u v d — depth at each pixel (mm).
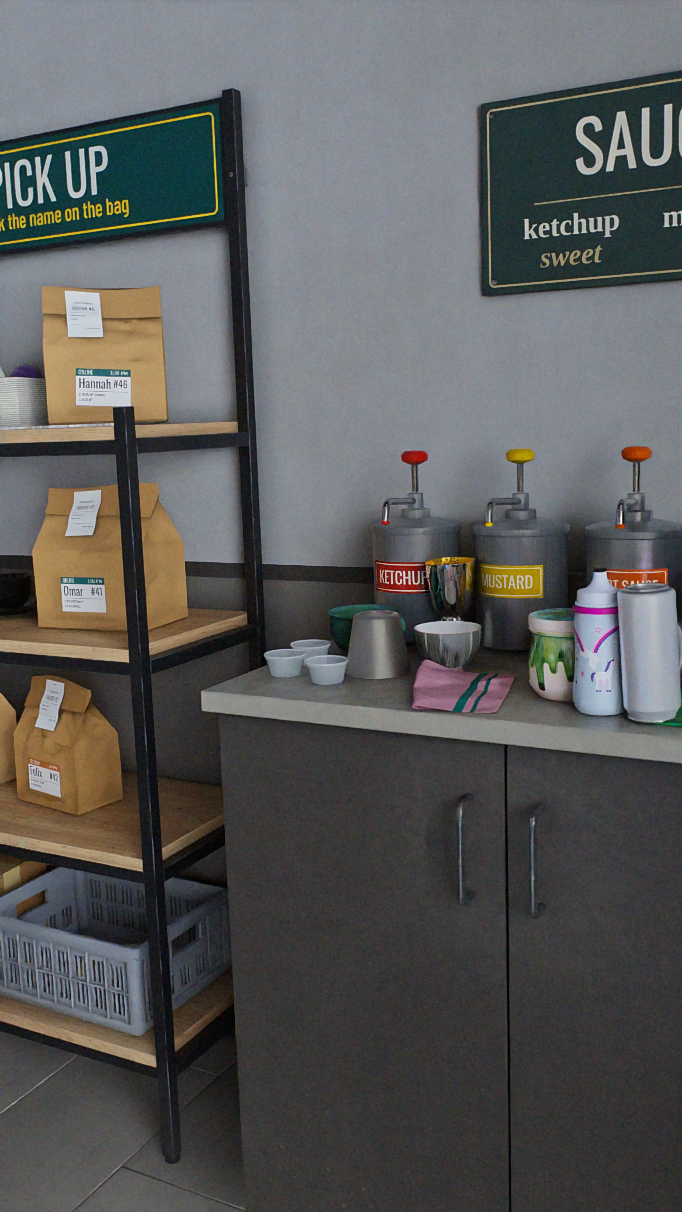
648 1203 1393
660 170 1701
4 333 2379
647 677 1304
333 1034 1580
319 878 1549
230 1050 2337
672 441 1771
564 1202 1449
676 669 1311
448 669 1613
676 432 1766
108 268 2226
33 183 2232
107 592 1997
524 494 1757
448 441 1947
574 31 1741
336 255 1991
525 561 1714
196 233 2119
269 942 1607
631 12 1698
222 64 2037
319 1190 1636
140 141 2099
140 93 2128
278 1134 1656
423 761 1444
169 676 2316
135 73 2126
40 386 2058
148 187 2107
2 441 1901
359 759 1488
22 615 2219
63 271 2279
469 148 1848
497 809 1405
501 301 1864
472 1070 1482
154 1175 1953
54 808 2160
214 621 2078
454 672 1606
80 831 2045
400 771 1462
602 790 1337
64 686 2162
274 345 2078
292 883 1571
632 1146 1391
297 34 1959
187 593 2261
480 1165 1500
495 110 1803
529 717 1371
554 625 1416
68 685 2154
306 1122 1628
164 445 1861
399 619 1624
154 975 1929
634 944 1348
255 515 2115
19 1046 2379
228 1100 2164
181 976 2221
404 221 1921
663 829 1309
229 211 2029
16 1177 1960
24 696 2518
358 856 1513
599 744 1307
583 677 1366
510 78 1799
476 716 1384
